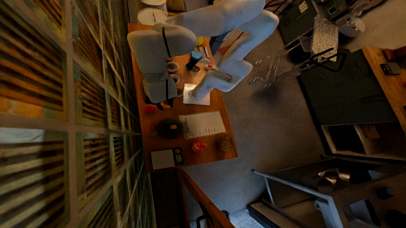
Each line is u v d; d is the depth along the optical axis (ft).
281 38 8.887
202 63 3.357
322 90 7.047
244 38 1.644
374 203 3.585
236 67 1.883
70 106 0.769
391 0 5.880
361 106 5.833
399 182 4.005
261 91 7.398
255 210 5.278
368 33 6.590
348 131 7.275
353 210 3.925
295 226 4.297
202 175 5.573
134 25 3.160
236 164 6.040
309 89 7.601
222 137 2.802
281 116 7.309
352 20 6.626
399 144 6.159
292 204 5.432
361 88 5.762
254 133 6.649
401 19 5.721
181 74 3.142
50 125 0.595
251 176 6.071
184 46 0.993
